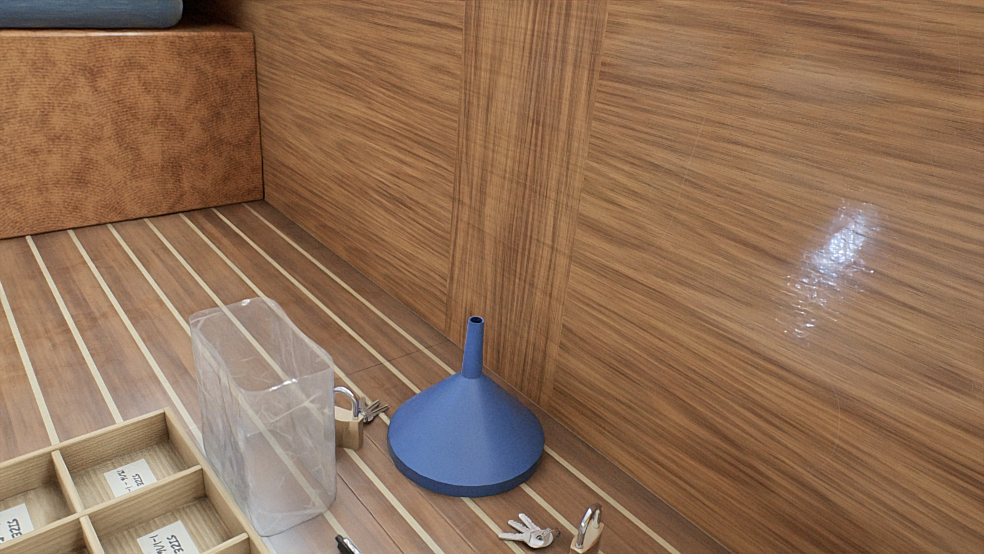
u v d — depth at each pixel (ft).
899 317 1.462
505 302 2.529
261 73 3.817
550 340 2.376
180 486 1.879
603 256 2.094
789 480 1.758
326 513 1.958
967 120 1.290
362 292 3.199
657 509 2.084
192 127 3.744
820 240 1.559
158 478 1.999
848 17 1.412
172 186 3.796
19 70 3.154
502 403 2.181
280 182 3.944
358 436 2.188
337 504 1.992
